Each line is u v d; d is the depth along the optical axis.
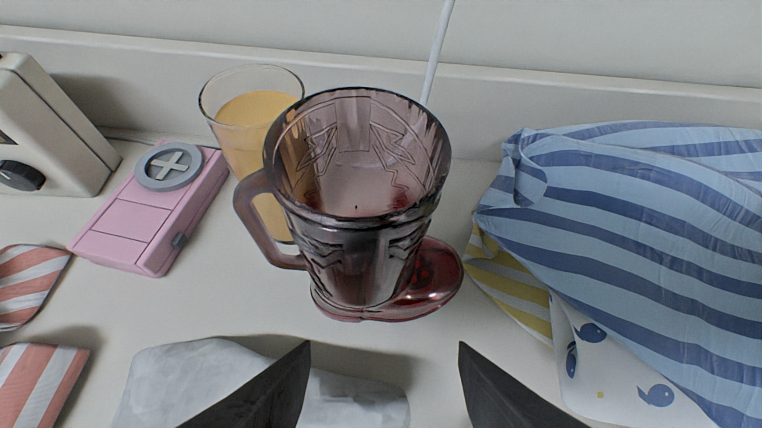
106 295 0.261
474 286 0.278
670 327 0.188
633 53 0.271
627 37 0.261
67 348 0.222
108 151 0.321
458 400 0.230
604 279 0.198
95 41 0.284
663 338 0.185
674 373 0.177
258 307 0.261
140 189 0.282
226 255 0.285
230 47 0.288
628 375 0.187
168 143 0.305
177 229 0.272
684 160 0.215
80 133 0.290
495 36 0.269
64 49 0.289
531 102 0.295
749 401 0.170
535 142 0.250
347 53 0.291
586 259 0.204
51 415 0.205
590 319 0.191
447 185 0.340
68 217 0.300
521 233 0.221
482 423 0.093
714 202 0.206
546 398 0.233
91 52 0.289
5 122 0.234
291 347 0.245
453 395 0.232
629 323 0.188
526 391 0.083
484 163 0.359
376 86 0.294
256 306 0.261
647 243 0.209
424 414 0.225
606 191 0.218
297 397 0.101
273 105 0.216
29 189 0.279
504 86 0.284
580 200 0.225
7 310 0.242
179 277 0.272
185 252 0.285
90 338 0.243
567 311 0.208
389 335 0.253
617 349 0.192
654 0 0.239
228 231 0.299
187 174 0.285
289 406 0.095
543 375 0.241
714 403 0.171
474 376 0.098
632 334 0.185
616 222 0.215
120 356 0.237
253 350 0.243
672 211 0.207
